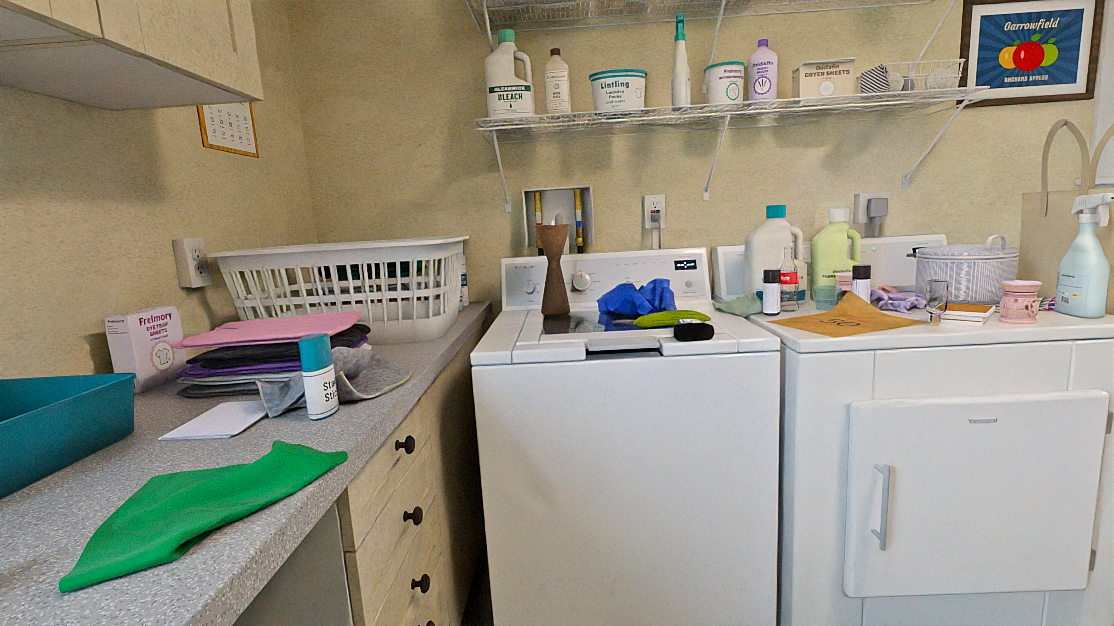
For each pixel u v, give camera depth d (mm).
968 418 1131
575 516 1263
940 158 1883
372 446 782
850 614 1258
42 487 649
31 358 918
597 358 1227
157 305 1203
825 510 1215
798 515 1218
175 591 442
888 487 1115
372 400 909
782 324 1303
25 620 418
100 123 1079
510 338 1331
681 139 1891
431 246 1286
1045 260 1617
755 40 1830
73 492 631
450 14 1838
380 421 819
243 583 472
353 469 712
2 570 485
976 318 1185
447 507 1356
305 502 585
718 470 1236
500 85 1660
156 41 808
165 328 1098
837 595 1250
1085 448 1136
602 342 1219
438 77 1874
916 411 1131
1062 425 1129
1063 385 1153
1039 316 1238
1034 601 1242
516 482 1252
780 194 1916
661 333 1276
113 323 1008
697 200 1926
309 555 803
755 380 1197
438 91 1882
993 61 1817
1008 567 1187
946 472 1152
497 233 1962
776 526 1257
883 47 1825
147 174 1194
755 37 1829
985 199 1903
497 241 1967
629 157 1906
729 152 1895
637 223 1945
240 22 1024
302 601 816
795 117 1870
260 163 1639
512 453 1240
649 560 1279
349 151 1924
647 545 1272
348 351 920
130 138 1152
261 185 1639
